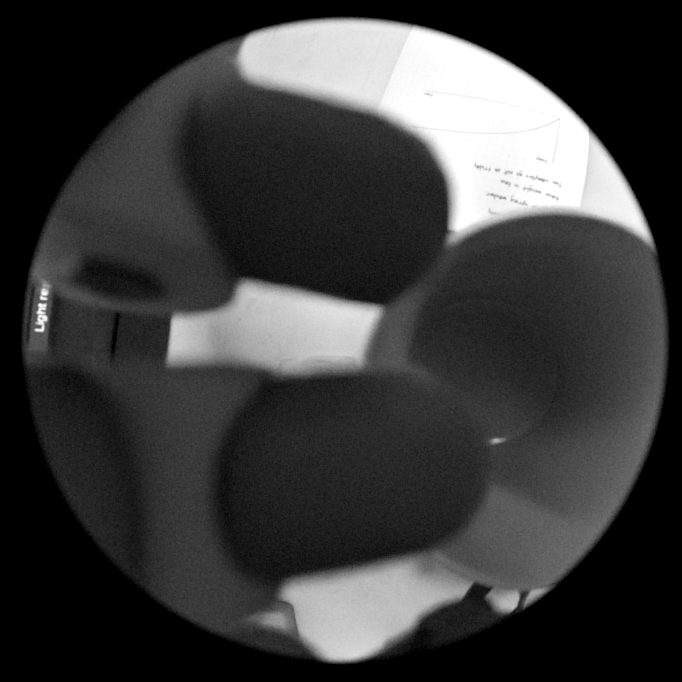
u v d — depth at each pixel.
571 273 0.089
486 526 0.083
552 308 0.126
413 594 0.178
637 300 0.071
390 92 0.188
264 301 0.220
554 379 0.153
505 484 0.112
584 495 0.082
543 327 0.153
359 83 0.203
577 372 0.128
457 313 0.172
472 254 0.082
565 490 0.091
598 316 0.097
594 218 0.057
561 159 0.153
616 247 0.062
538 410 0.155
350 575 0.192
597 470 0.087
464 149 0.172
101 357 0.276
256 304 0.222
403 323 0.106
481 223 0.064
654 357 0.071
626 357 0.088
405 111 0.184
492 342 0.165
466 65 0.171
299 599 0.204
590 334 0.109
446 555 0.064
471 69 0.170
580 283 0.091
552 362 0.153
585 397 0.118
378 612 0.184
